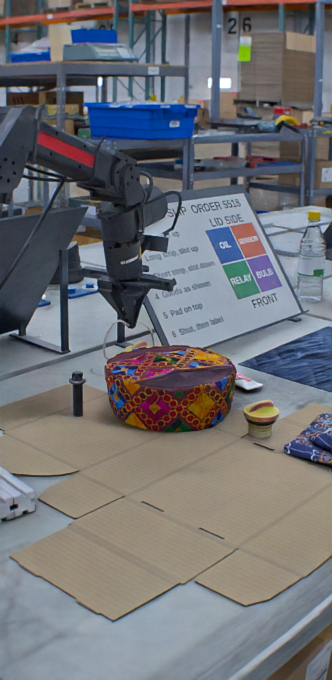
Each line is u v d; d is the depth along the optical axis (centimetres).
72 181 121.9
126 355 127.7
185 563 83.7
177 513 94.0
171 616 75.0
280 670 129.2
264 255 173.6
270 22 1486.7
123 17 1679.2
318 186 585.4
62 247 146.8
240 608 76.2
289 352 152.6
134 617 74.7
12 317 155.0
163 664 67.9
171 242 155.8
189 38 1629.5
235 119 544.0
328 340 160.2
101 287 125.9
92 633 72.1
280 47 1176.9
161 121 437.6
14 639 70.6
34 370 141.1
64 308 147.3
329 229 232.6
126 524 91.4
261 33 1192.9
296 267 224.7
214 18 546.1
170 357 123.7
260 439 114.4
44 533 89.4
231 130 542.8
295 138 549.6
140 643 70.8
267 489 99.9
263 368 143.8
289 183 604.0
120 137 452.8
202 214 165.4
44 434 114.8
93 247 246.2
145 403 115.4
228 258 165.1
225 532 89.9
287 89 1201.5
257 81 1219.0
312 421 118.7
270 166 541.4
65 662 67.7
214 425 118.6
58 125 511.7
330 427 116.3
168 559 84.4
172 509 94.9
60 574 81.1
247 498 97.7
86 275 129.3
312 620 74.5
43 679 65.3
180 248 156.8
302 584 80.1
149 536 88.9
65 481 101.2
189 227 161.0
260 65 1209.2
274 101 1254.2
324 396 131.3
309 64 1235.2
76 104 524.3
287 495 98.3
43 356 148.4
